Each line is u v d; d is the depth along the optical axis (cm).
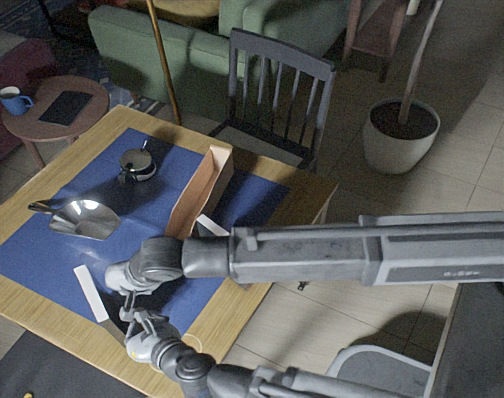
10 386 128.8
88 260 120.3
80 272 95.3
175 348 75.0
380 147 211.0
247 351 178.2
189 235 114.9
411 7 271.4
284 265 64.0
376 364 149.5
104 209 119.5
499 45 289.3
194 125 251.0
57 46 293.3
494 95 262.2
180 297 113.9
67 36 295.7
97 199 131.6
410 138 207.0
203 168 127.7
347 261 63.5
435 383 69.2
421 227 61.6
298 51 149.8
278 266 64.3
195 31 200.7
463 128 247.2
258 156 141.0
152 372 103.5
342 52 287.0
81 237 115.0
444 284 193.8
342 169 231.4
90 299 91.8
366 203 218.9
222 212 128.7
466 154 236.3
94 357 105.6
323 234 62.2
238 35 157.8
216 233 100.4
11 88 180.8
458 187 223.8
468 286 77.3
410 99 197.2
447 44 290.5
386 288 193.0
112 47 218.7
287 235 62.4
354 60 282.3
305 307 188.5
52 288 115.7
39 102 188.3
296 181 135.1
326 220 213.5
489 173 228.9
